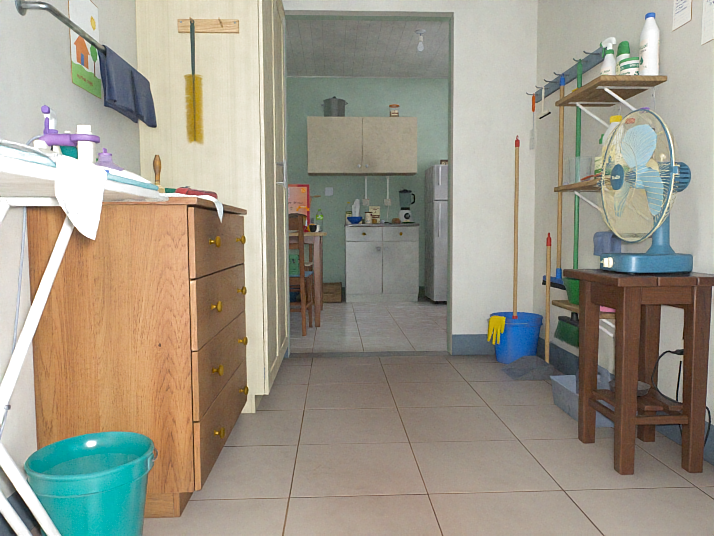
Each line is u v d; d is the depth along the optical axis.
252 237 2.300
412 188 6.398
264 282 2.314
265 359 2.336
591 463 1.826
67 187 0.759
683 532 1.406
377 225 5.956
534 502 1.566
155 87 2.243
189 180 2.273
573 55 2.829
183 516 1.499
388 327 4.458
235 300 2.030
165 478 1.480
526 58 3.333
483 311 3.424
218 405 1.720
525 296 3.429
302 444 2.005
